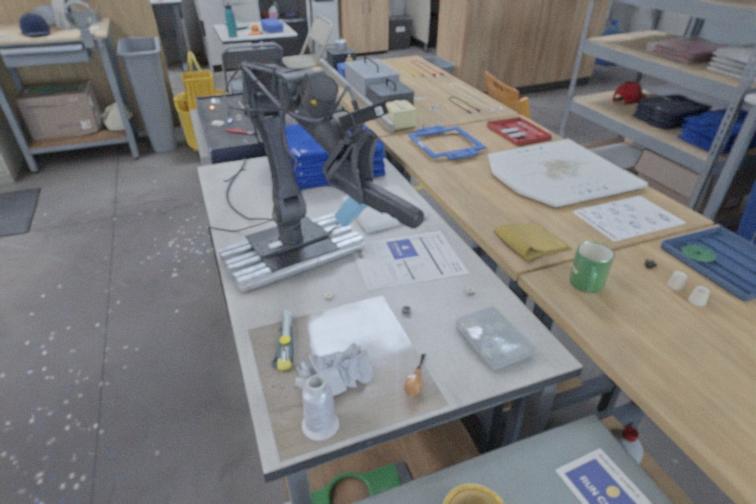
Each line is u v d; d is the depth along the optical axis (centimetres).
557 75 514.5
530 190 157.2
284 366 105.7
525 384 103.4
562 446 100.9
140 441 191.7
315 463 91.7
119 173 375.3
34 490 177.2
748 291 119.5
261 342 113.5
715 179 281.5
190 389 211.2
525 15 466.0
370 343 112.9
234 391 210.0
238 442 190.6
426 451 162.3
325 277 132.7
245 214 159.3
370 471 155.4
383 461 159.6
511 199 157.6
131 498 174.0
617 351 105.3
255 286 128.6
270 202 165.4
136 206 335.6
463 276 132.5
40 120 367.7
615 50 307.8
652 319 113.0
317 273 134.1
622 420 174.6
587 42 326.7
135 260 286.1
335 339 114.0
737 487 81.9
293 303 124.3
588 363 221.1
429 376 105.1
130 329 240.8
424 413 97.7
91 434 194.6
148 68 367.3
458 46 466.5
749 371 101.0
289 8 626.7
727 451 86.9
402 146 191.5
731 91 249.8
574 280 121.0
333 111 91.7
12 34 339.8
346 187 96.9
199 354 227.1
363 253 141.2
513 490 93.6
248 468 182.1
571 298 119.0
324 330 116.4
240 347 112.4
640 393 96.6
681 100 318.0
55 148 370.7
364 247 143.6
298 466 90.4
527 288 124.2
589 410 201.2
